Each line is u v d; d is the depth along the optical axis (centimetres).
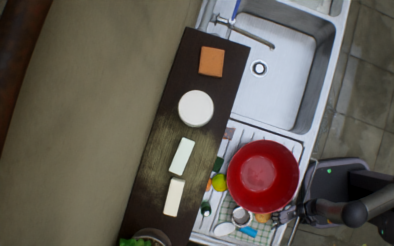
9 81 15.8
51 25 24.1
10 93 16.0
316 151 244.6
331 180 219.3
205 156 98.4
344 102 245.8
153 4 53.4
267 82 188.6
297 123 184.1
